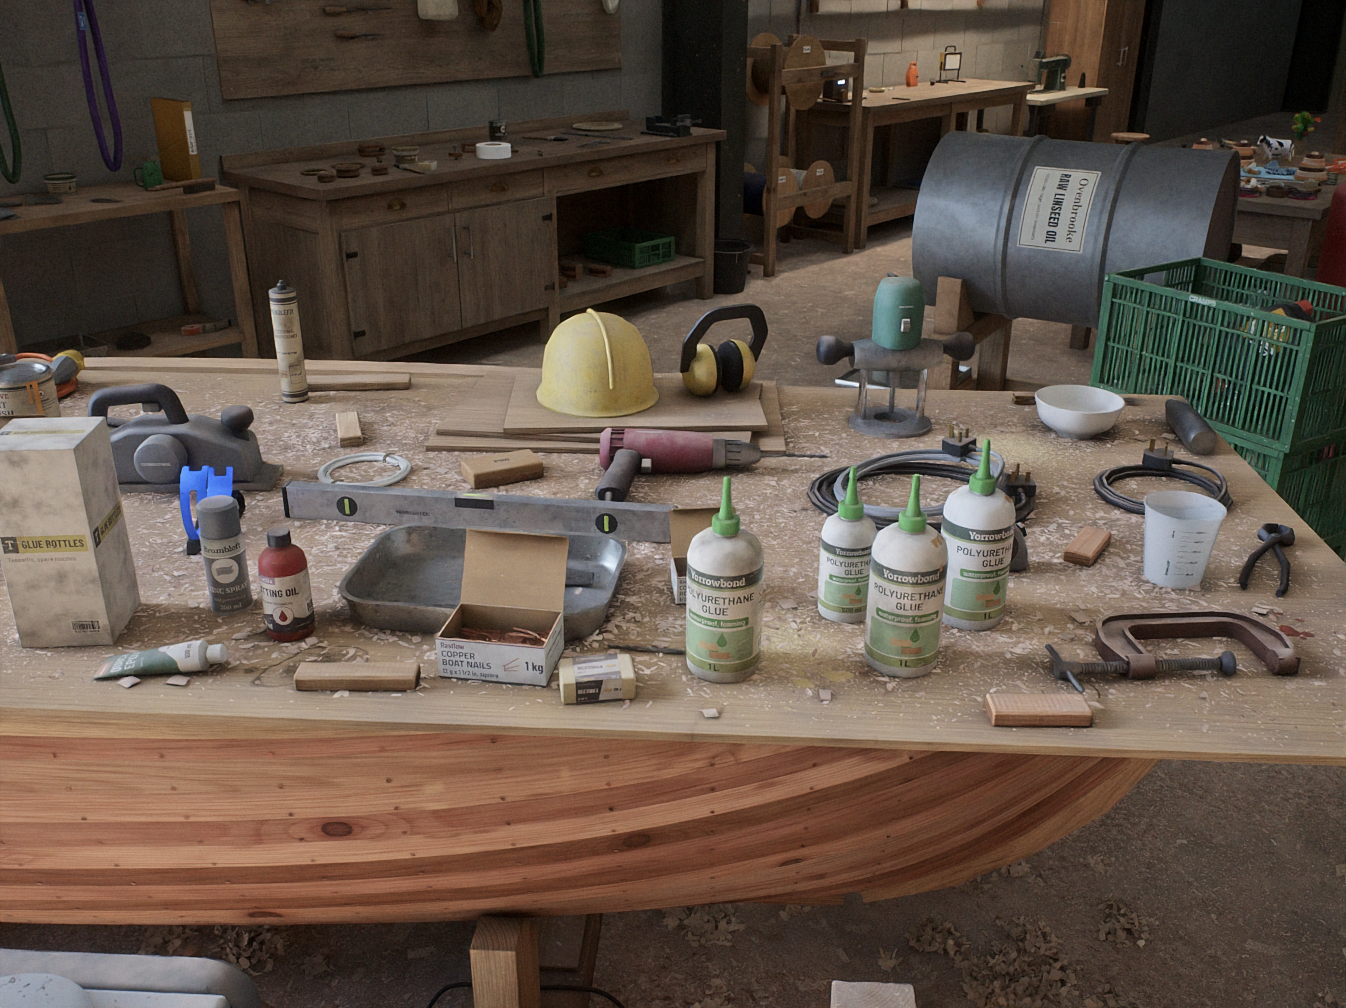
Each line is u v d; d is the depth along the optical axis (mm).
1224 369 3078
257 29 5157
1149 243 3627
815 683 1452
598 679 1400
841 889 2136
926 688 1444
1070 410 2144
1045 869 2556
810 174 7567
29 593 1488
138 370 2607
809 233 8067
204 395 2397
